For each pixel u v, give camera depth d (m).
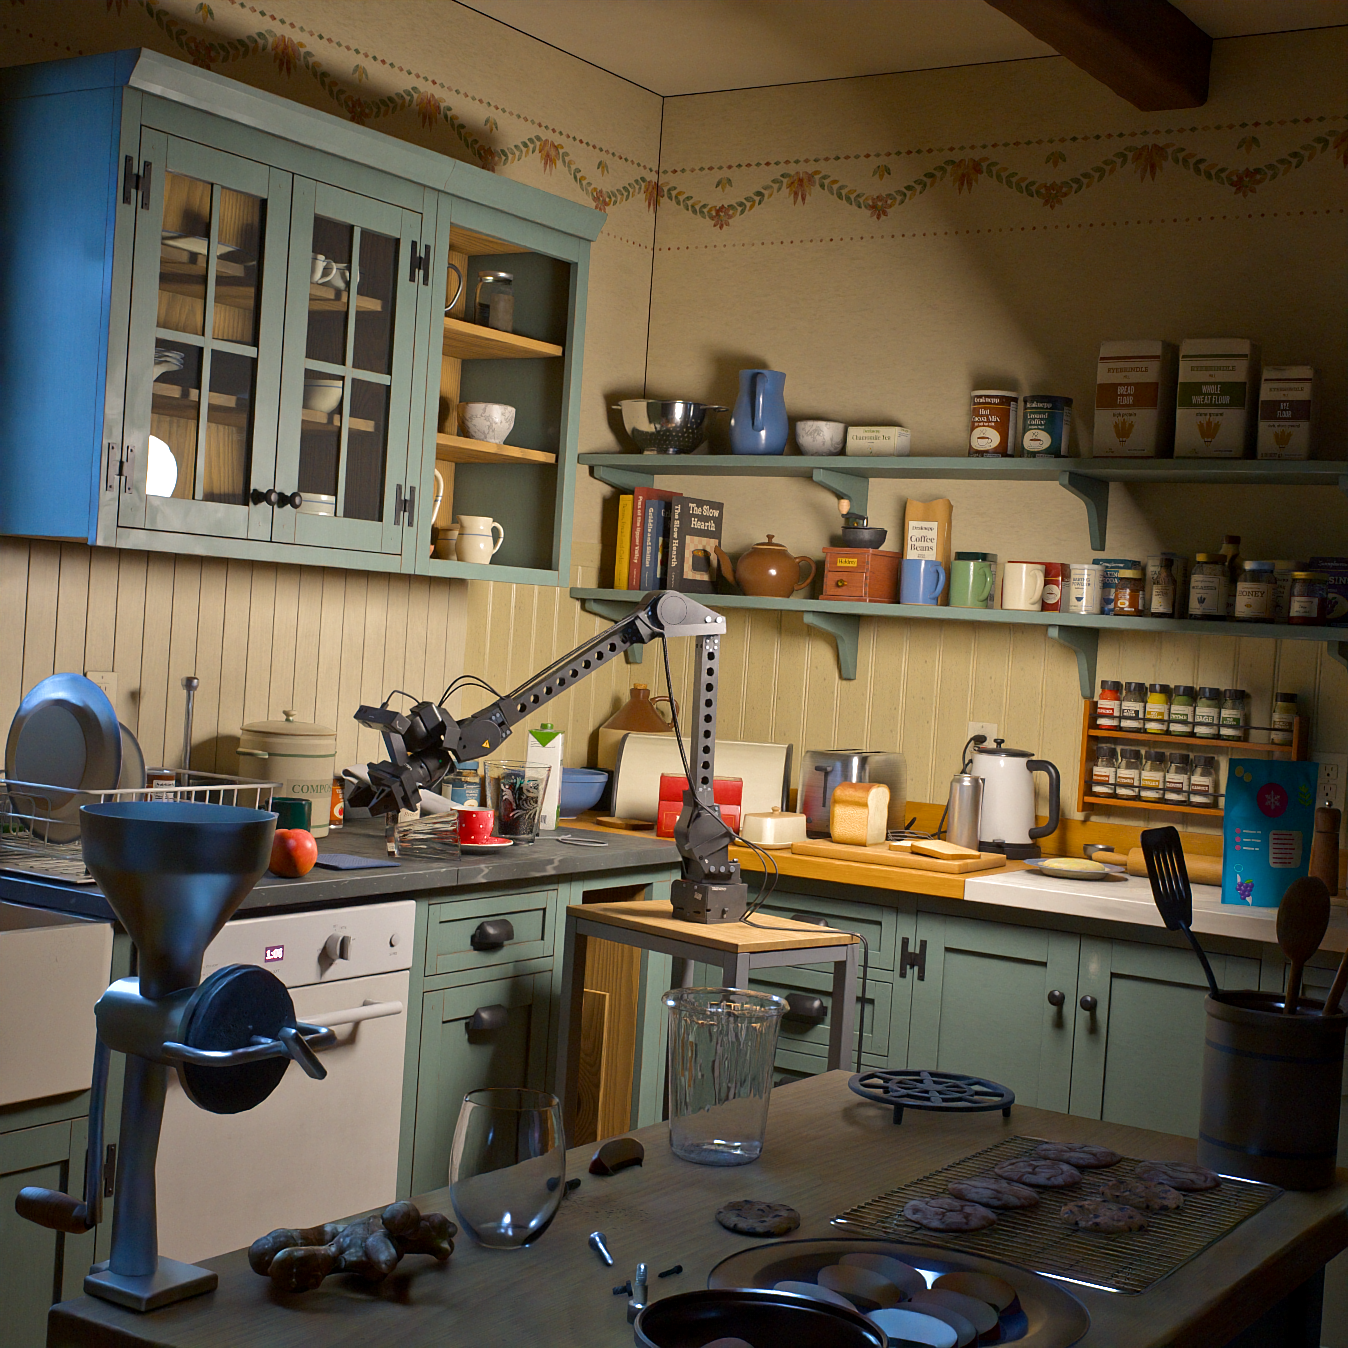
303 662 4.034
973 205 4.516
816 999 4.004
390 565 3.761
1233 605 4.079
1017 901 3.746
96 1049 1.432
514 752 4.640
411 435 3.786
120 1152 1.406
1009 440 4.312
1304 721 4.059
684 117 4.936
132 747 3.184
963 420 4.521
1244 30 4.160
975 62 4.509
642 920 3.515
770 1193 1.754
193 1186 3.046
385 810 3.268
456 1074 3.581
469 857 3.635
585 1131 4.016
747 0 4.171
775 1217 1.642
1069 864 3.925
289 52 3.912
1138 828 4.264
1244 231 4.186
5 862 3.094
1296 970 1.857
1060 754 4.380
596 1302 1.443
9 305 3.304
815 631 4.711
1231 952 3.564
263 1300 1.403
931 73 4.579
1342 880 4.035
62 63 3.245
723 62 4.635
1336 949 3.432
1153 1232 1.711
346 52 4.041
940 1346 1.347
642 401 4.683
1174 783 4.185
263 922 3.127
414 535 3.811
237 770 3.903
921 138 4.589
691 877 3.572
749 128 4.835
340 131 3.533
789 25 4.320
